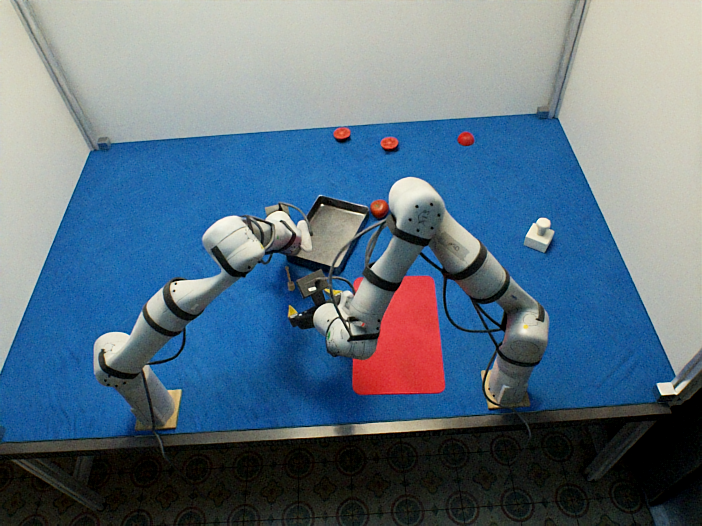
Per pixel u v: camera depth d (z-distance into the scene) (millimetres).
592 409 1389
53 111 1912
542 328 1163
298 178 1998
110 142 2180
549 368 1466
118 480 2059
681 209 1357
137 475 2068
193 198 1960
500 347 1270
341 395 1448
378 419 1400
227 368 1517
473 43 1923
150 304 1105
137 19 1798
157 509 1985
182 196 1970
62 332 1621
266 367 1512
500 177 1947
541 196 1877
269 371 1504
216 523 1945
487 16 1846
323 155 2073
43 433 1420
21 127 1717
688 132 1305
